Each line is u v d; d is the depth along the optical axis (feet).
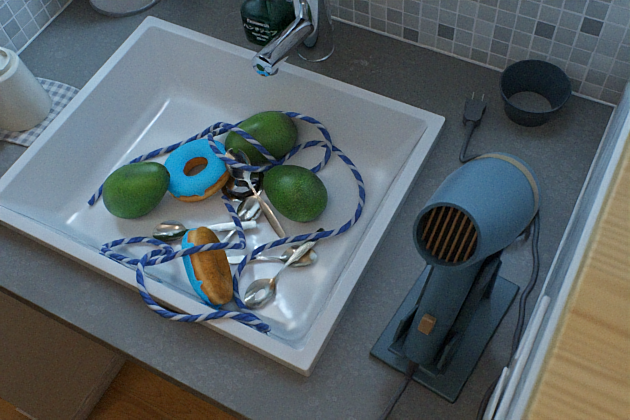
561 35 2.685
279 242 2.829
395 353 2.155
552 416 0.780
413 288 2.439
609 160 1.641
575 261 1.376
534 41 2.773
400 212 2.640
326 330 2.327
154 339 2.430
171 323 2.459
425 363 2.135
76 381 4.857
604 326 0.832
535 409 0.786
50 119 3.006
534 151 2.749
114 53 3.112
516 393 1.485
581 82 2.828
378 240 2.501
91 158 3.062
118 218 2.993
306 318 2.669
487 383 2.265
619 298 0.850
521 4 2.659
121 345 2.427
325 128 3.047
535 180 1.981
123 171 2.839
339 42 3.150
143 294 2.415
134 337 2.440
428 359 2.128
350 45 3.135
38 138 2.872
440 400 2.246
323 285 2.743
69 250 2.568
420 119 2.791
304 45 3.019
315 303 2.700
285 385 2.308
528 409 0.812
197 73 3.239
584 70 2.769
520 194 1.826
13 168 2.796
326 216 2.925
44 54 3.242
